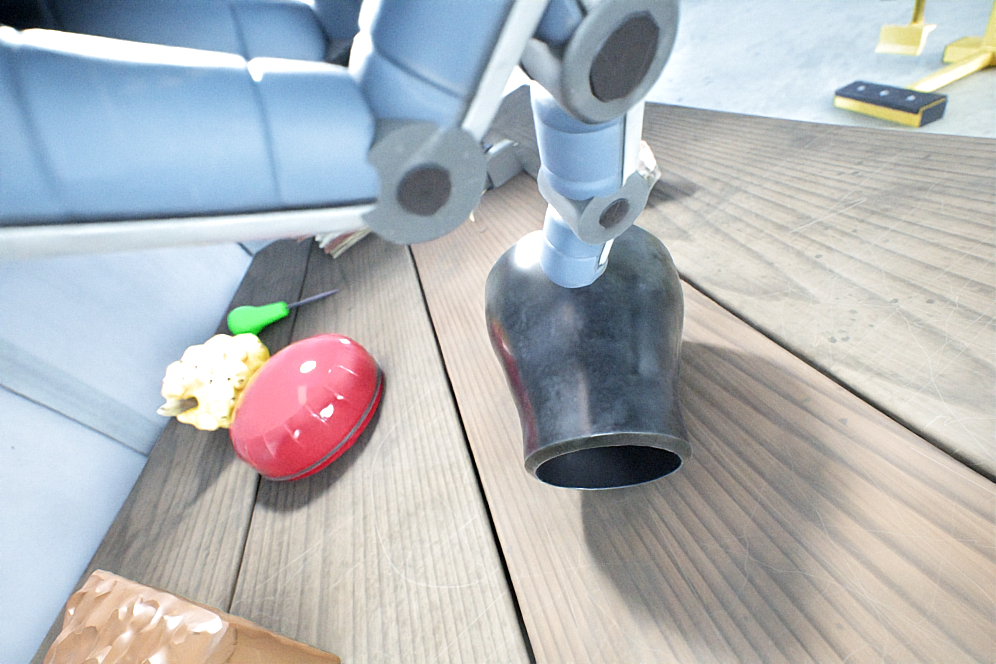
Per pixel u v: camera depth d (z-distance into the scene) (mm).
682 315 167
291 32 55
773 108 1578
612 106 67
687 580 141
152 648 138
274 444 249
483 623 160
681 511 156
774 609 127
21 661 310
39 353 424
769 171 273
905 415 147
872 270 190
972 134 1072
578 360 143
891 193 216
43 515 359
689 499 158
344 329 394
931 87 1241
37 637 322
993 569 115
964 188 200
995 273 167
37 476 370
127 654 141
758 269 220
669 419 135
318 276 537
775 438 159
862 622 118
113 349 496
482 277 345
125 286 563
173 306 623
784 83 1671
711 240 252
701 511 153
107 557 307
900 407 149
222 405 318
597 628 143
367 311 398
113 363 486
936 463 134
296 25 56
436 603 174
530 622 153
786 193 251
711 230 258
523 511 185
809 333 183
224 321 588
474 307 319
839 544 131
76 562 362
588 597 150
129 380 492
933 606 115
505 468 205
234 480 303
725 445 166
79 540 371
